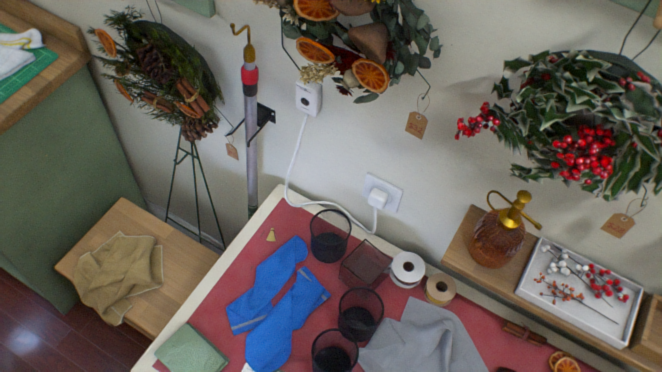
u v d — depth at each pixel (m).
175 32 1.130
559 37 0.687
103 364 1.789
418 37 0.704
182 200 1.825
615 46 0.656
